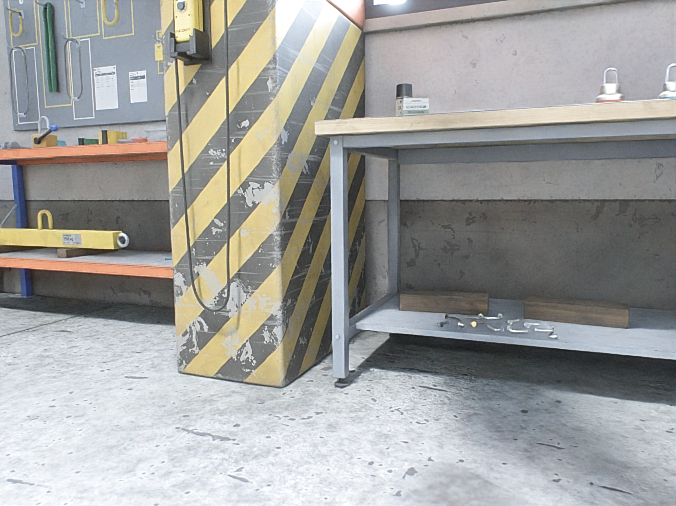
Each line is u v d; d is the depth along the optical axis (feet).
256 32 4.853
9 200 9.986
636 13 5.898
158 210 8.699
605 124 4.113
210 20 5.006
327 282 6.141
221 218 5.225
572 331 5.064
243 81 4.960
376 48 7.038
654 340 4.744
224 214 5.206
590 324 5.275
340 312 5.145
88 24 8.730
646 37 5.888
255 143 4.987
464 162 6.431
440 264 7.046
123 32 8.483
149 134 6.971
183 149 5.300
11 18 9.176
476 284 6.898
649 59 5.901
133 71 8.496
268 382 5.237
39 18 9.112
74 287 9.610
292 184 5.221
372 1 6.954
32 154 7.559
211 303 5.386
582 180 6.292
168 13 5.185
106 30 8.605
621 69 6.013
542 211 6.497
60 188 9.462
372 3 6.957
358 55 6.840
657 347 4.537
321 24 5.731
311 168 5.622
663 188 5.991
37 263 7.772
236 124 5.041
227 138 4.874
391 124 4.612
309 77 5.497
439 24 6.663
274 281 5.080
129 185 8.866
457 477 3.581
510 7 6.267
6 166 9.913
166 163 8.531
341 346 5.183
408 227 7.152
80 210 9.342
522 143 6.037
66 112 9.127
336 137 4.956
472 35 6.569
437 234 7.015
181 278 5.493
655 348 4.509
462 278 6.958
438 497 3.351
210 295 5.380
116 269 7.213
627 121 4.057
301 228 5.446
